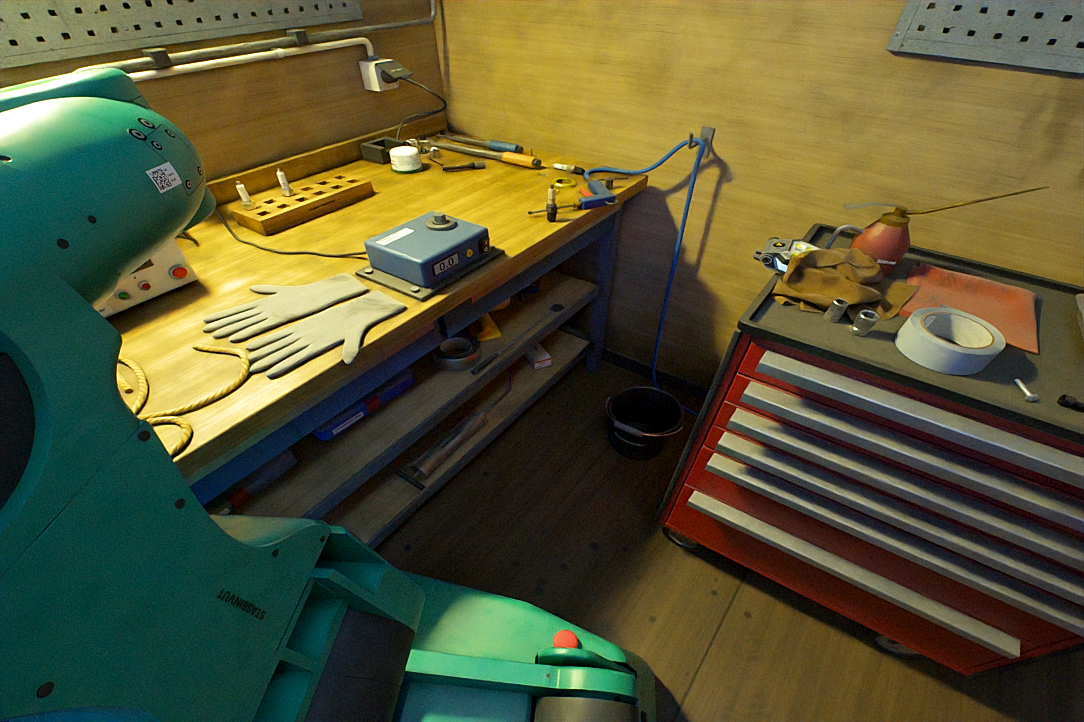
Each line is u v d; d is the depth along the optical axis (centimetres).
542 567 132.8
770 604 125.7
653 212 142.6
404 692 86.7
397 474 131.1
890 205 77.8
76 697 20.4
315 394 73.0
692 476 105.2
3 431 19.0
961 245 106.7
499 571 131.8
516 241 102.5
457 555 135.1
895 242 79.1
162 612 24.7
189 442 61.8
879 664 114.9
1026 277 82.8
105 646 21.8
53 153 21.4
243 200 102.7
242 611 30.0
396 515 125.9
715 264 142.9
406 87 142.7
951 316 68.8
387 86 131.4
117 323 80.3
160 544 24.7
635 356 186.7
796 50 99.9
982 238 103.8
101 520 21.9
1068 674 112.8
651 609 124.6
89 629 21.1
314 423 82.8
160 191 25.5
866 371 65.9
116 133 24.2
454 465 137.8
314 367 72.7
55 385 20.2
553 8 119.8
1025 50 81.2
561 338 181.0
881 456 75.2
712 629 121.0
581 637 87.5
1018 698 109.2
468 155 141.5
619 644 118.3
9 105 24.3
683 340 168.6
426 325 86.4
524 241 102.6
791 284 78.1
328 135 130.9
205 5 95.4
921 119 96.3
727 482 100.0
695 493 107.3
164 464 25.1
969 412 63.0
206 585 27.4
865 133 102.9
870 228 81.0
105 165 23.0
